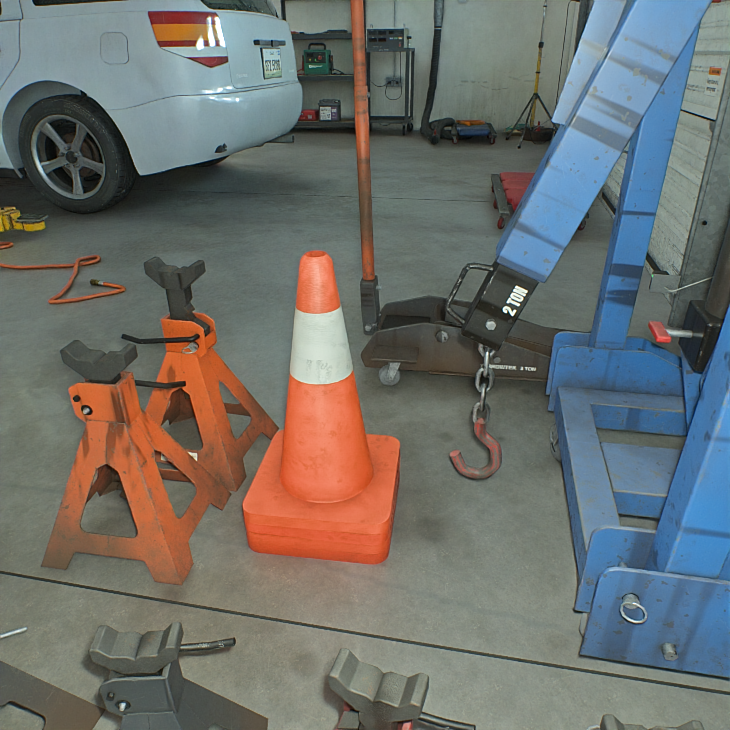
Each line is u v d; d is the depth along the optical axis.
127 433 0.985
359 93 1.408
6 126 3.199
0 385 1.628
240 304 2.134
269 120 3.532
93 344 1.852
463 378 1.641
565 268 2.455
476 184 3.994
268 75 3.512
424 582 1.014
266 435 1.374
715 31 1.996
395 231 2.974
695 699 0.824
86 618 0.953
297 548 1.058
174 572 1.009
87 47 2.905
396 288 2.264
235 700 0.830
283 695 0.837
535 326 1.682
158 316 2.044
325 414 1.001
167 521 1.019
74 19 2.882
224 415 1.245
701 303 0.889
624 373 1.214
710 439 0.603
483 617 0.950
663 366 1.191
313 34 6.090
